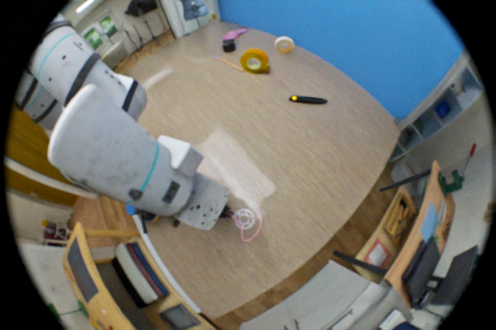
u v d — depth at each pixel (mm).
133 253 911
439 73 169
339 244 1153
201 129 597
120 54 2627
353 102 604
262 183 511
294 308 765
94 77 114
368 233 1143
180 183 185
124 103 177
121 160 111
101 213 1379
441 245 329
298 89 638
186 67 770
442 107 418
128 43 2543
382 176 1311
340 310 467
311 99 592
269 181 512
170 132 608
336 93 624
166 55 885
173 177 175
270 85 654
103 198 1451
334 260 1107
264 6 649
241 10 803
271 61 723
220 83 682
